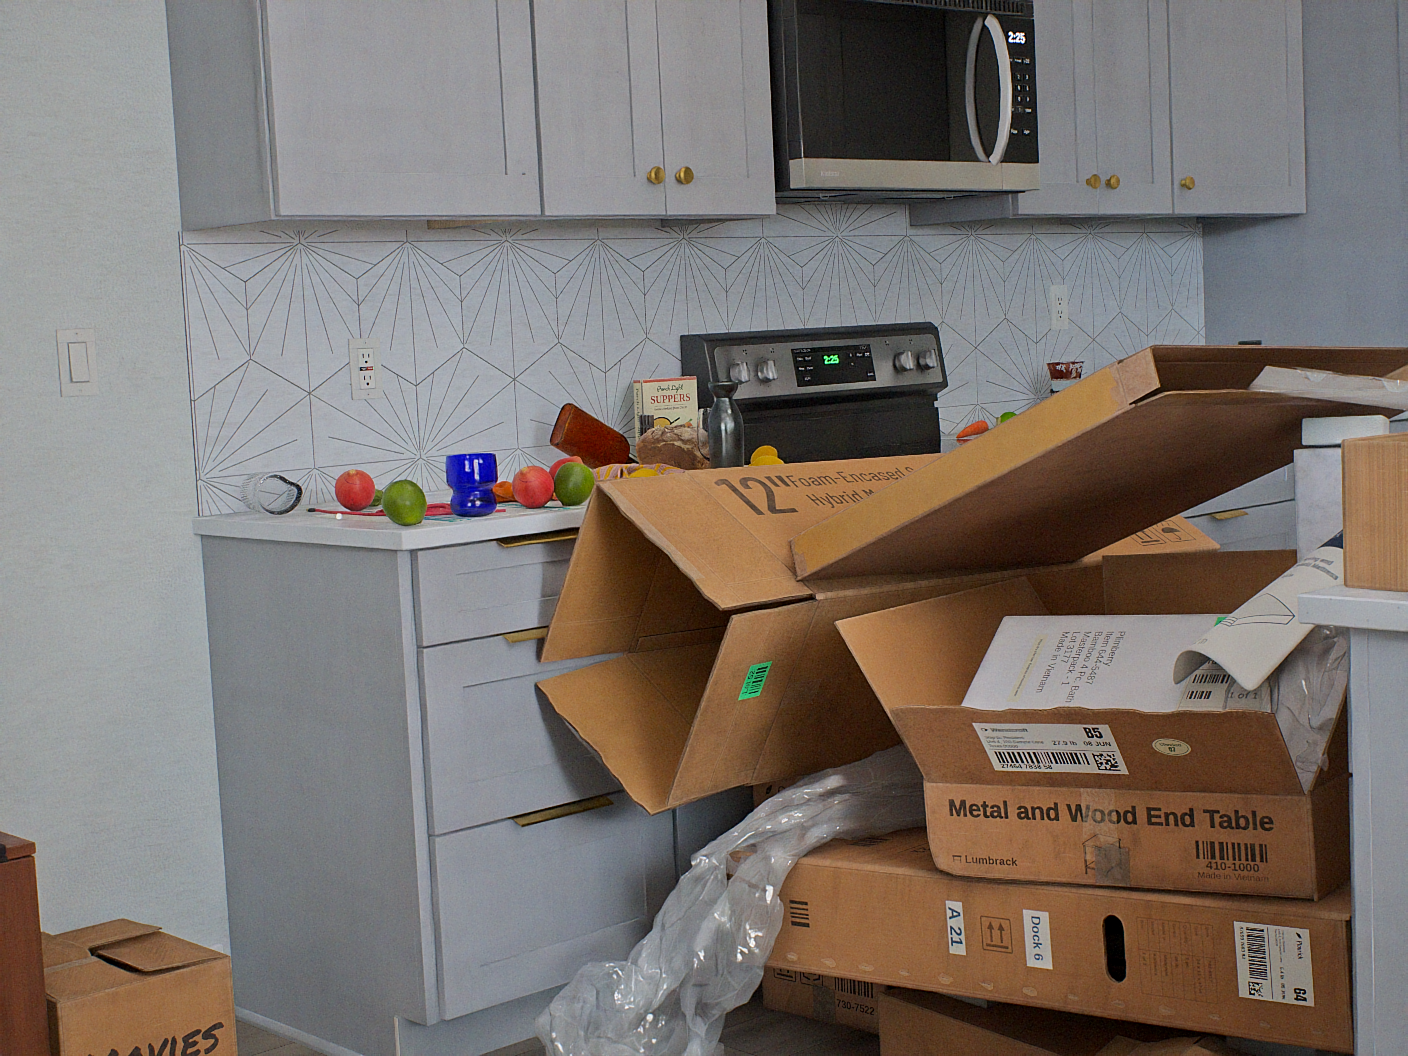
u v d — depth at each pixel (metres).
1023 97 4.690
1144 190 5.127
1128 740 2.666
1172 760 2.655
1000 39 4.562
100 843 3.679
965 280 5.190
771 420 4.660
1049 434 2.777
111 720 3.685
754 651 3.177
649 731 3.442
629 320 4.455
